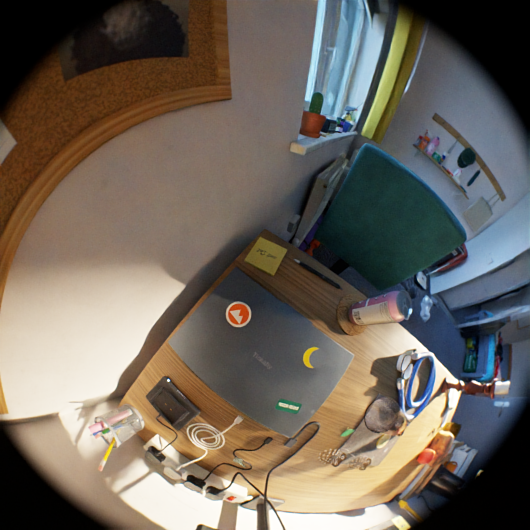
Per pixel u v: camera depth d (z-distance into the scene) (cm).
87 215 5.7
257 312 23.6
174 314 27.8
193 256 23.4
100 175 5.0
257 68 5.9
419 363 15.9
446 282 72.9
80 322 7.3
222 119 10.4
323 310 25.9
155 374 18.9
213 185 17.4
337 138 35.6
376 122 44.4
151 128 6.0
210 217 21.3
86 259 7.0
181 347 20.3
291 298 27.0
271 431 14.8
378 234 32.1
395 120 44.4
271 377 18.7
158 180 10.4
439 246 17.0
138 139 5.8
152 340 24.1
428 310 79.9
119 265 11.2
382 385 16.9
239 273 26.7
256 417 15.1
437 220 14.9
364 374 19.1
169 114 6.1
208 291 27.4
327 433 13.4
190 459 9.1
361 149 20.8
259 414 15.4
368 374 18.9
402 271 31.1
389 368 18.6
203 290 34.4
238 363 19.7
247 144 16.4
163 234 15.2
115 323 13.1
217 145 12.9
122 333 15.0
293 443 12.6
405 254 27.7
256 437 14.1
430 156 38.2
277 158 25.0
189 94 5.0
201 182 15.3
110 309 11.7
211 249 27.2
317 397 16.5
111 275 10.6
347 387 18.3
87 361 8.2
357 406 15.7
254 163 20.8
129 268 12.7
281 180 33.5
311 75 23.2
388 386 16.4
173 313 27.2
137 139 5.8
